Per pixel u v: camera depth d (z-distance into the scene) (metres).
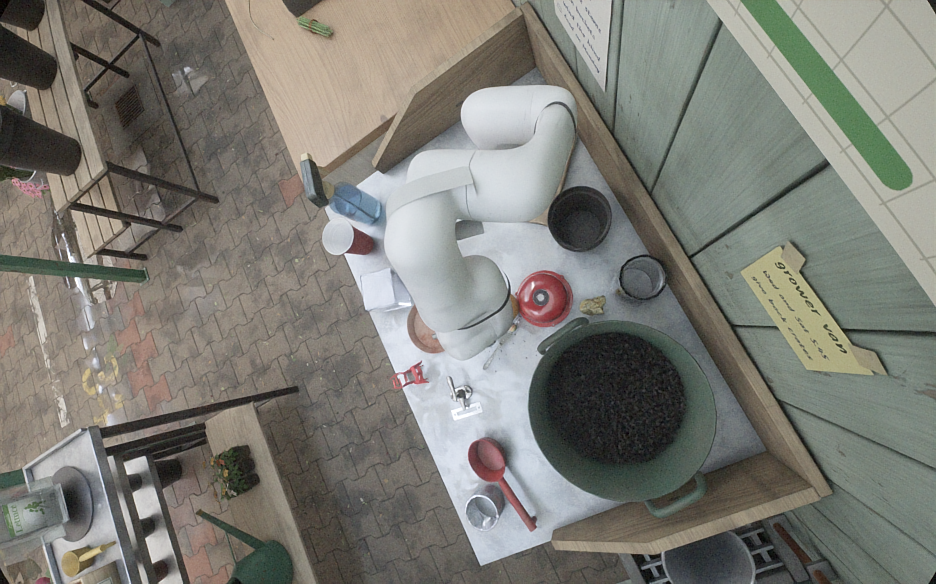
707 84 0.326
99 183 2.176
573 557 1.599
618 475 0.723
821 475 0.548
